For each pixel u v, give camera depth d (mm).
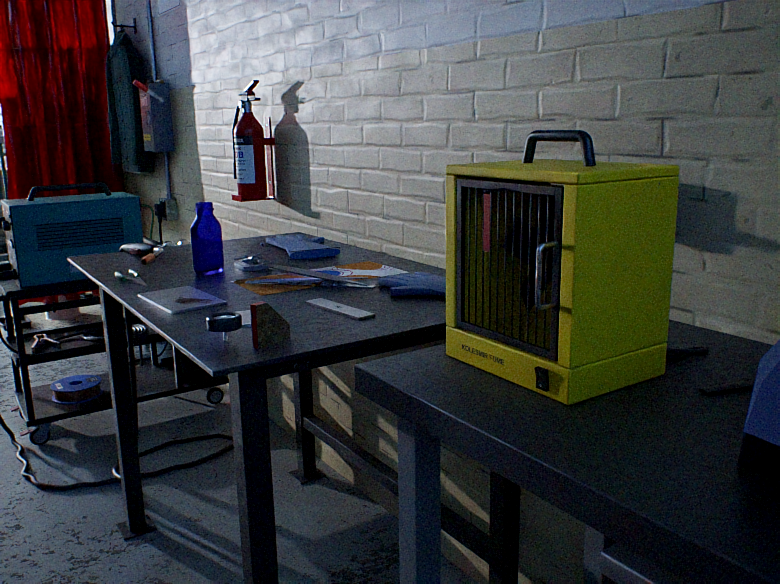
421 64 1829
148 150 3665
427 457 1112
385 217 2072
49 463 2686
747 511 674
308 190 2453
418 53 1833
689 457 783
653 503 691
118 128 4125
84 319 4694
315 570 2011
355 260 1935
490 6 1591
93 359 3881
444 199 1829
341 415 2486
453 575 1976
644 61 1284
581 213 875
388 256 1982
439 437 939
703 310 1256
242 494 1255
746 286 1183
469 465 1901
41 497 2439
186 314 1420
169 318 1393
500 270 1140
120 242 2902
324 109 2281
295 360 1246
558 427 866
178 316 1407
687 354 1119
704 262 1242
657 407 919
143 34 3791
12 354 2801
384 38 1949
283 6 2416
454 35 1706
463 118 1722
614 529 705
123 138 3979
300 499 2393
